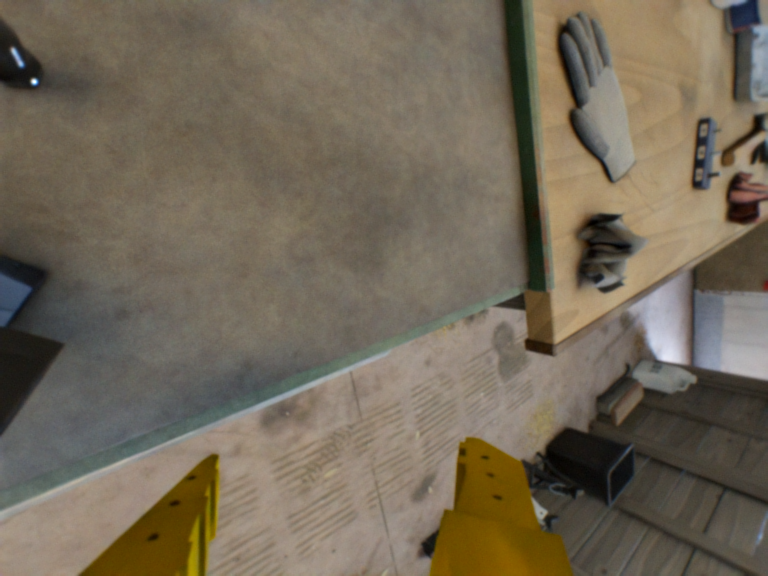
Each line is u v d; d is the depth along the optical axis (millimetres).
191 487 78
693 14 605
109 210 146
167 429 170
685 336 3765
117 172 147
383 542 1511
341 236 210
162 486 1005
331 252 207
